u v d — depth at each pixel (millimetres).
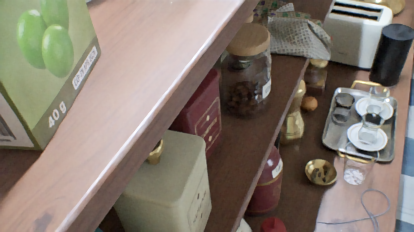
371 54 1305
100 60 229
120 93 203
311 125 1183
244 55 493
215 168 507
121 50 235
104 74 217
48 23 175
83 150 174
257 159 512
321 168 1050
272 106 588
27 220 149
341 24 1288
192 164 355
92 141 178
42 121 173
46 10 173
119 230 451
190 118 428
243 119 572
